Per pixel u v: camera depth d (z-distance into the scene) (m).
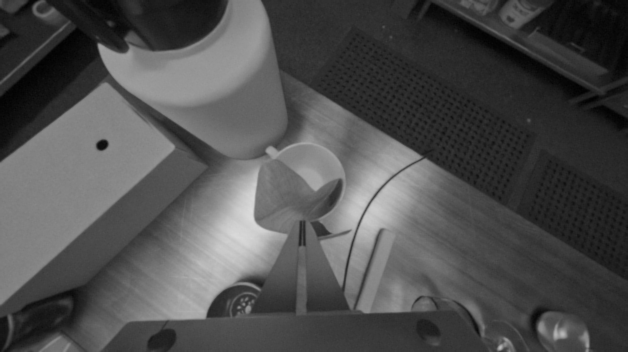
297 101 0.416
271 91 0.250
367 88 1.395
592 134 1.424
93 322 0.325
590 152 1.397
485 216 0.392
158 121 0.364
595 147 1.406
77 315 0.325
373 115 1.347
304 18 1.474
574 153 1.389
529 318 0.362
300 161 0.367
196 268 0.348
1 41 1.039
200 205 0.367
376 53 1.450
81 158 0.265
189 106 0.188
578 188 1.330
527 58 1.516
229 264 0.352
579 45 1.282
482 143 1.352
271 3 1.483
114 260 0.343
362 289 0.349
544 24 1.285
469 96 1.420
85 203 0.255
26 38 1.050
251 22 0.190
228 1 0.175
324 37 1.453
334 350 0.052
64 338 0.317
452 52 1.489
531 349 0.353
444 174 0.404
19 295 0.241
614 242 1.284
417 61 1.458
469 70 1.468
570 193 1.320
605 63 1.265
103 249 0.307
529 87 1.469
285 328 0.057
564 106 1.453
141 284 0.338
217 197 0.372
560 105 1.455
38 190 0.255
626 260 1.258
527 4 1.170
